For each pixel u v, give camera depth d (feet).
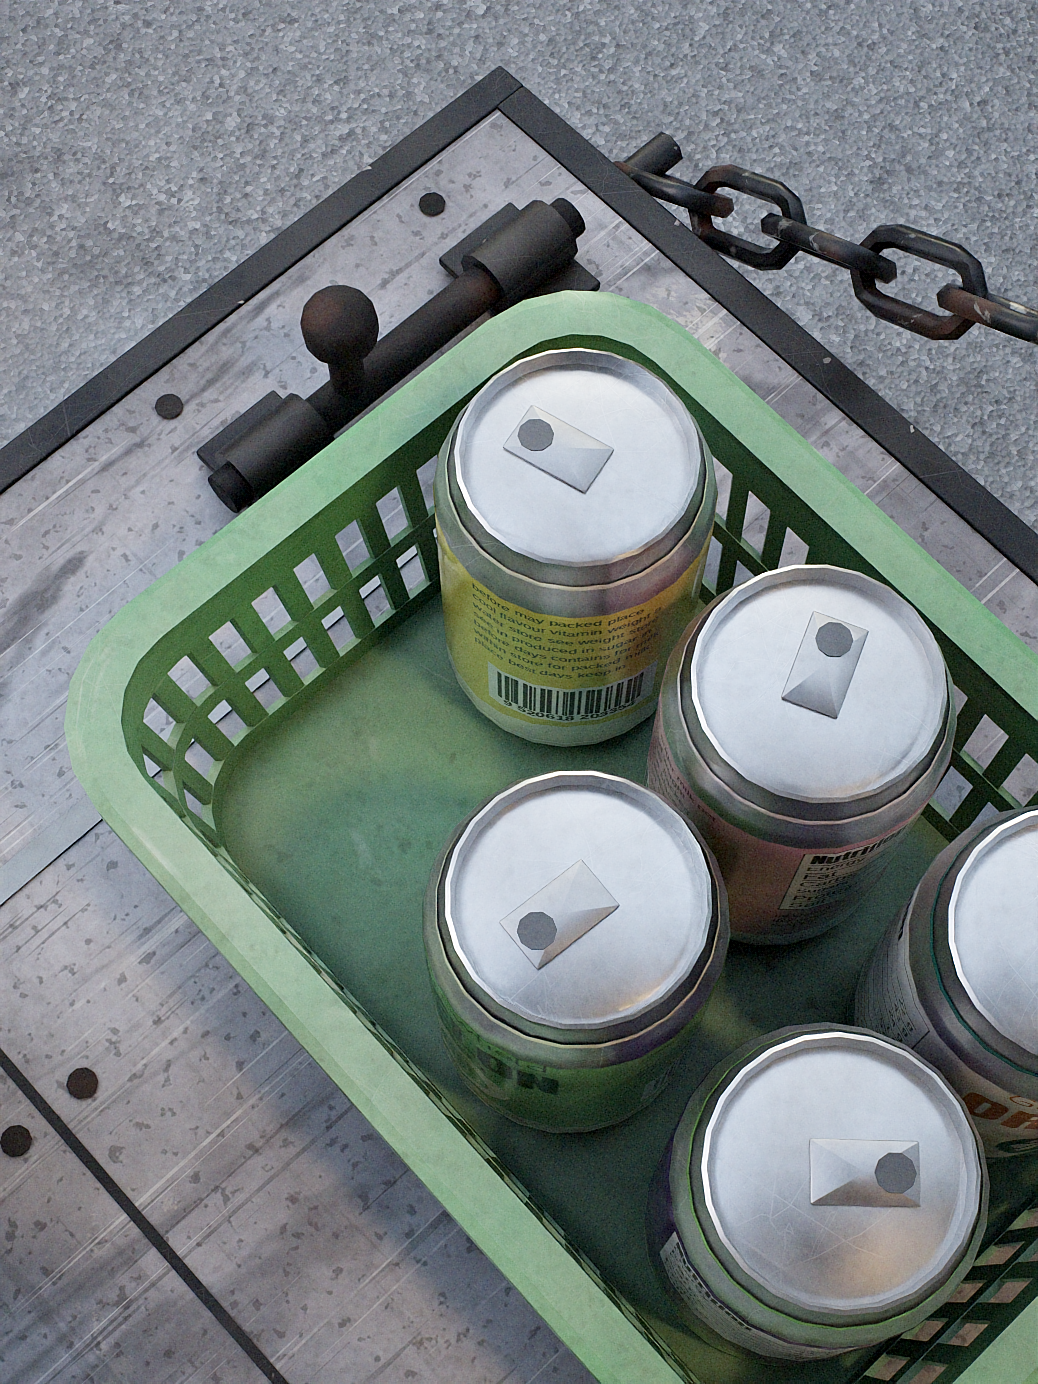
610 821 1.389
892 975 1.457
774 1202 1.297
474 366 1.654
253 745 1.797
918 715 1.418
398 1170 1.677
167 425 1.928
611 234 2.006
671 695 1.449
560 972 1.351
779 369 1.951
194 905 1.490
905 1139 1.312
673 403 1.502
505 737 1.801
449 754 1.795
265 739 1.800
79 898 1.760
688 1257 1.329
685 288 1.984
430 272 1.990
